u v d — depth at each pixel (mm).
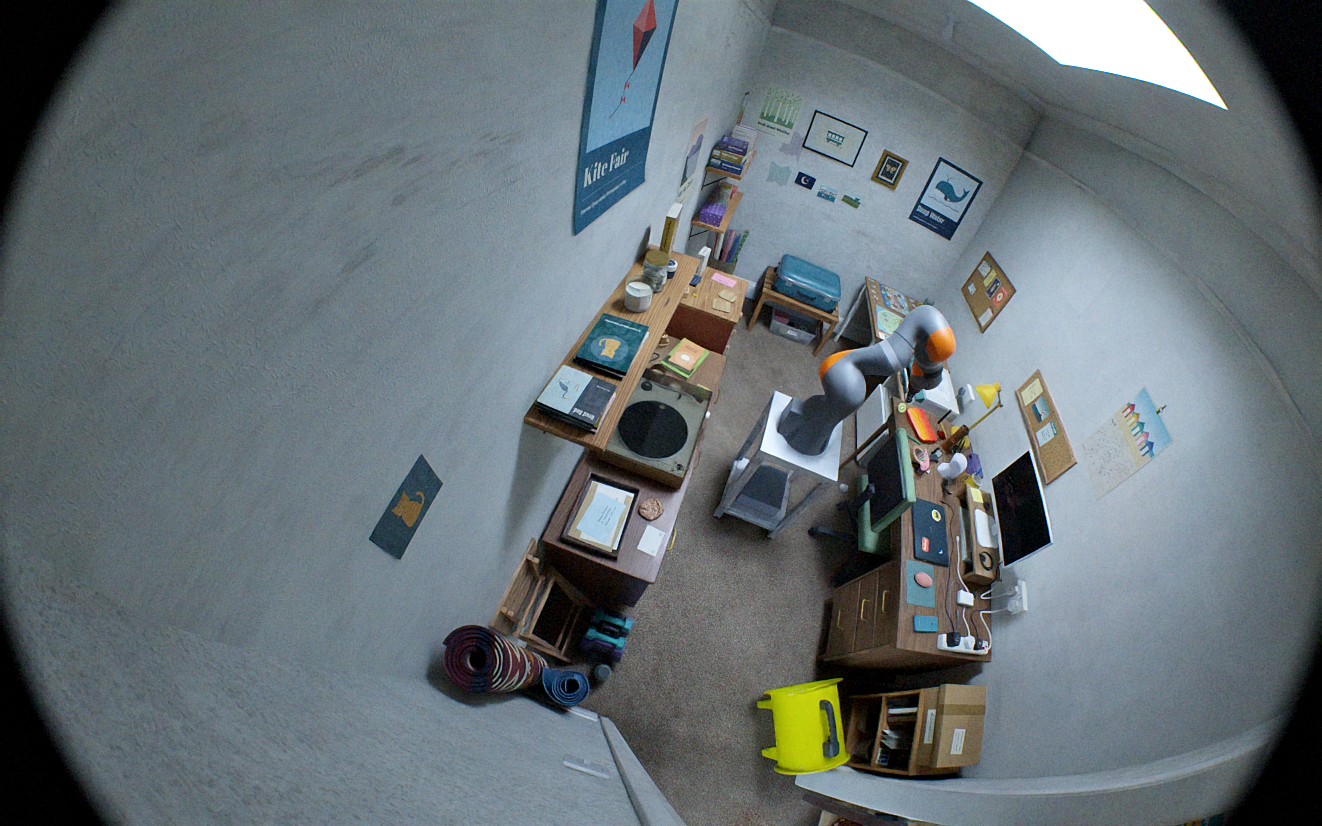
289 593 295
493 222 491
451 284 461
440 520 637
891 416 2087
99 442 78
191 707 85
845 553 2267
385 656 522
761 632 1907
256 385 224
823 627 1963
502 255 551
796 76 2113
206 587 180
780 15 1790
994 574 1381
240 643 216
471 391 617
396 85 229
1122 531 830
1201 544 447
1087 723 598
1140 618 604
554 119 499
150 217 84
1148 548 680
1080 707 669
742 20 1201
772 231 3129
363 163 247
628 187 933
